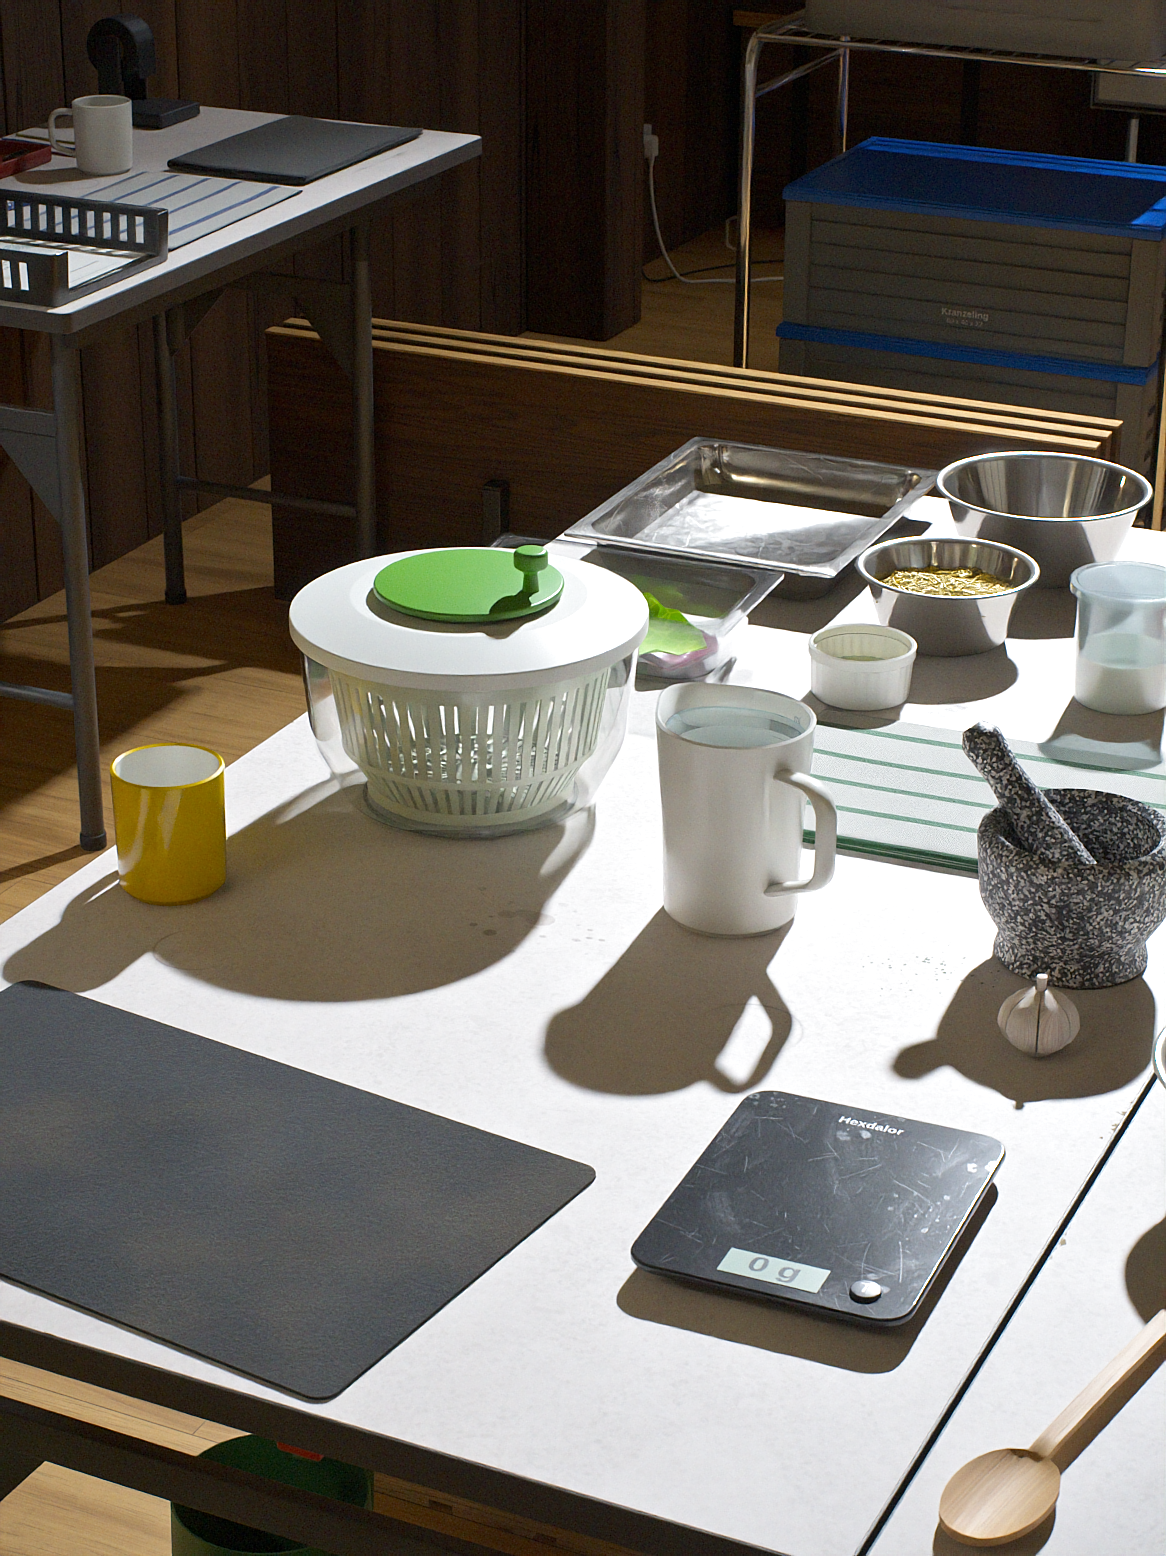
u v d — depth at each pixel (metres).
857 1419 1.643
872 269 4.818
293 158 4.272
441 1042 2.022
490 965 2.123
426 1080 1.976
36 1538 2.715
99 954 2.135
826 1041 2.026
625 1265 1.780
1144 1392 1.666
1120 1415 1.647
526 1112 1.940
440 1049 2.014
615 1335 1.715
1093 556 2.785
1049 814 2.108
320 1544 1.854
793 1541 1.549
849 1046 2.019
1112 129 7.426
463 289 5.998
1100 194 4.786
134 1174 1.865
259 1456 2.502
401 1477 1.633
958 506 2.797
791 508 3.006
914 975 2.111
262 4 5.132
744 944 2.153
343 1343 1.702
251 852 2.287
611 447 4.472
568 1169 1.872
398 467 4.645
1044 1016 1.985
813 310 4.875
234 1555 2.355
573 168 6.100
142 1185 1.853
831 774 2.406
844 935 2.167
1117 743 2.481
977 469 2.899
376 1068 1.990
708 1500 1.579
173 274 3.766
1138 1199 1.847
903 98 6.818
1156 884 2.059
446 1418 1.643
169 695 4.500
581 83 6.024
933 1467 1.605
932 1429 1.636
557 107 6.066
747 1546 1.547
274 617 4.792
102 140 4.197
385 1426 1.636
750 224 4.854
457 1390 1.666
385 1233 1.806
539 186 6.147
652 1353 1.699
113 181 4.191
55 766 4.263
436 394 4.568
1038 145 6.764
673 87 6.745
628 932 2.170
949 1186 1.826
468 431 4.568
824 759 2.432
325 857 2.280
